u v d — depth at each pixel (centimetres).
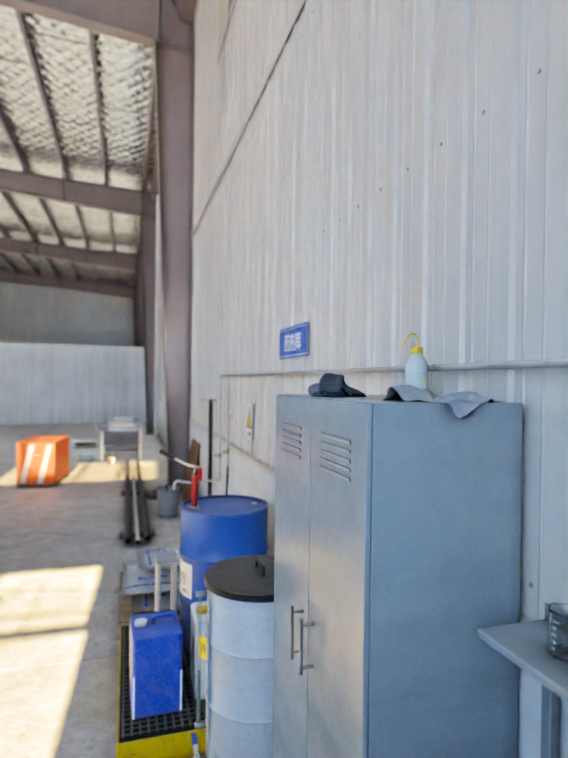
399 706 129.1
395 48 210.1
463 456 133.7
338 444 142.5
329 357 275.5
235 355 512.3
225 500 366.8
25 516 703.4
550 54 134.5
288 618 184.2
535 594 137.6
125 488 845.0
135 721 264.2
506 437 137.5
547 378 134.4
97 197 1733.2
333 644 144.5
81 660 346.5
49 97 1260.1
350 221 253.2
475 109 163.2
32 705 297.8
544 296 135.4
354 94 251.5
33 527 652.1
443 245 179.3
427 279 188.6
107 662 343.9
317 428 158.2
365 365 233.4
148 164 1616.6
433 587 131.5
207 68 724.3
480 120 161.1
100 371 2142.9
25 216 2229.8
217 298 619.3
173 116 869.2
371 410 126.4
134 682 262.9
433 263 184.9
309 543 164.5
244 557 250.3
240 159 506.2
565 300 129.2
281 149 370.7
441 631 132.3
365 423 126.6
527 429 141.0
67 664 340.9
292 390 339.7
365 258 238.0
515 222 145.7
